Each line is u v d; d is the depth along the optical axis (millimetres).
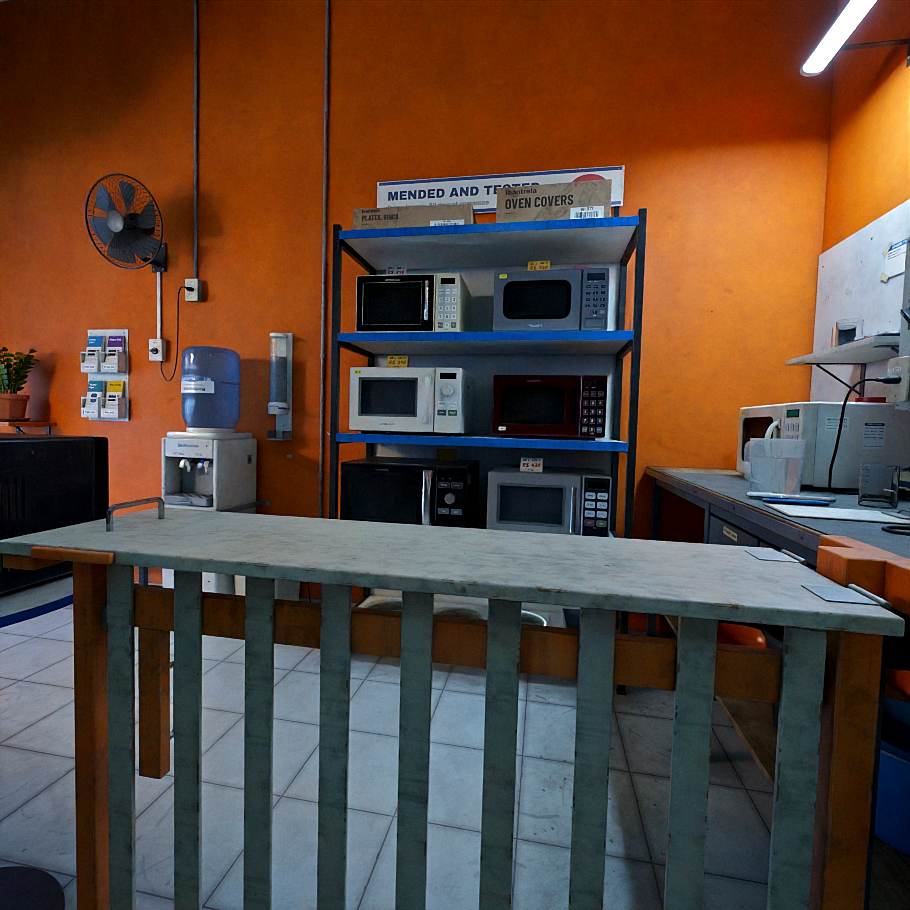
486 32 2370
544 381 2009
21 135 2891
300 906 1054
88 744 779
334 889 720
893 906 836
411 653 682
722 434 2252
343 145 2528
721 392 2245
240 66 2614
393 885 1107
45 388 2938
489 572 574
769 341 2199
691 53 2207
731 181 2200
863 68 1902
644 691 1958
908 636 792
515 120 2362
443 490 2027
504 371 2413
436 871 1145
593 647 635
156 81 2711
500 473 2017
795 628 590
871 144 1837
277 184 2605
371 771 1468
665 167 2248
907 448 1403
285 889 1091
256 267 2648
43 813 1281
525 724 1720
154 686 774
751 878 1149
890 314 1677
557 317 1992
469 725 1705
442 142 2432
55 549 631
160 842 1203
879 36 1813
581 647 638
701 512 2284
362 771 1467
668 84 2230
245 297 2668
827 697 592
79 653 775
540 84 2334
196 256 2700
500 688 661
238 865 1147
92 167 2811
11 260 2943
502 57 2361
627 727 1718
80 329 2874
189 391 2376
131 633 769
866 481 1164
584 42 2289
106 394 2855
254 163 2624
